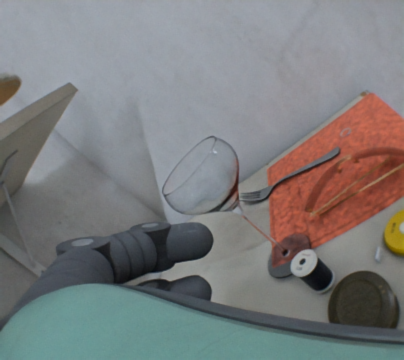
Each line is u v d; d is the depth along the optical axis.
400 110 0.497
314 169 0.445
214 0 0.455
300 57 0.485
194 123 0.596
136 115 0.607
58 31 0.522
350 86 0.495
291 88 0.521
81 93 0.596
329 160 0.428
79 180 0.636
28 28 0.523
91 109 0.615
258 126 0.577
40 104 0.316
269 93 0.535
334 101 0.518
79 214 0.586
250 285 0.386
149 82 0.561
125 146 0.655
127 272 0.113
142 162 0.673
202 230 0.137
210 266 0.500
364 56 0.458
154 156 0.658
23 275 0.429
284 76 0.511
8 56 0.565
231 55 0.506
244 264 0.430
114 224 0.640
